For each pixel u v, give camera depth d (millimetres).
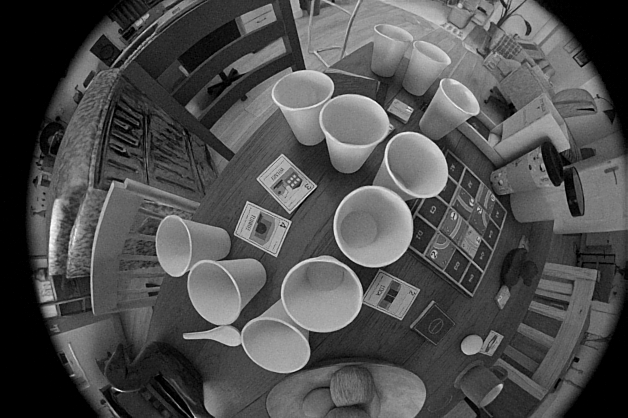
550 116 97
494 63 1039
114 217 157
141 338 888
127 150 291
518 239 264
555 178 119
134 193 183
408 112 277
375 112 183
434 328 242
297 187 272
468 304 253
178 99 239
